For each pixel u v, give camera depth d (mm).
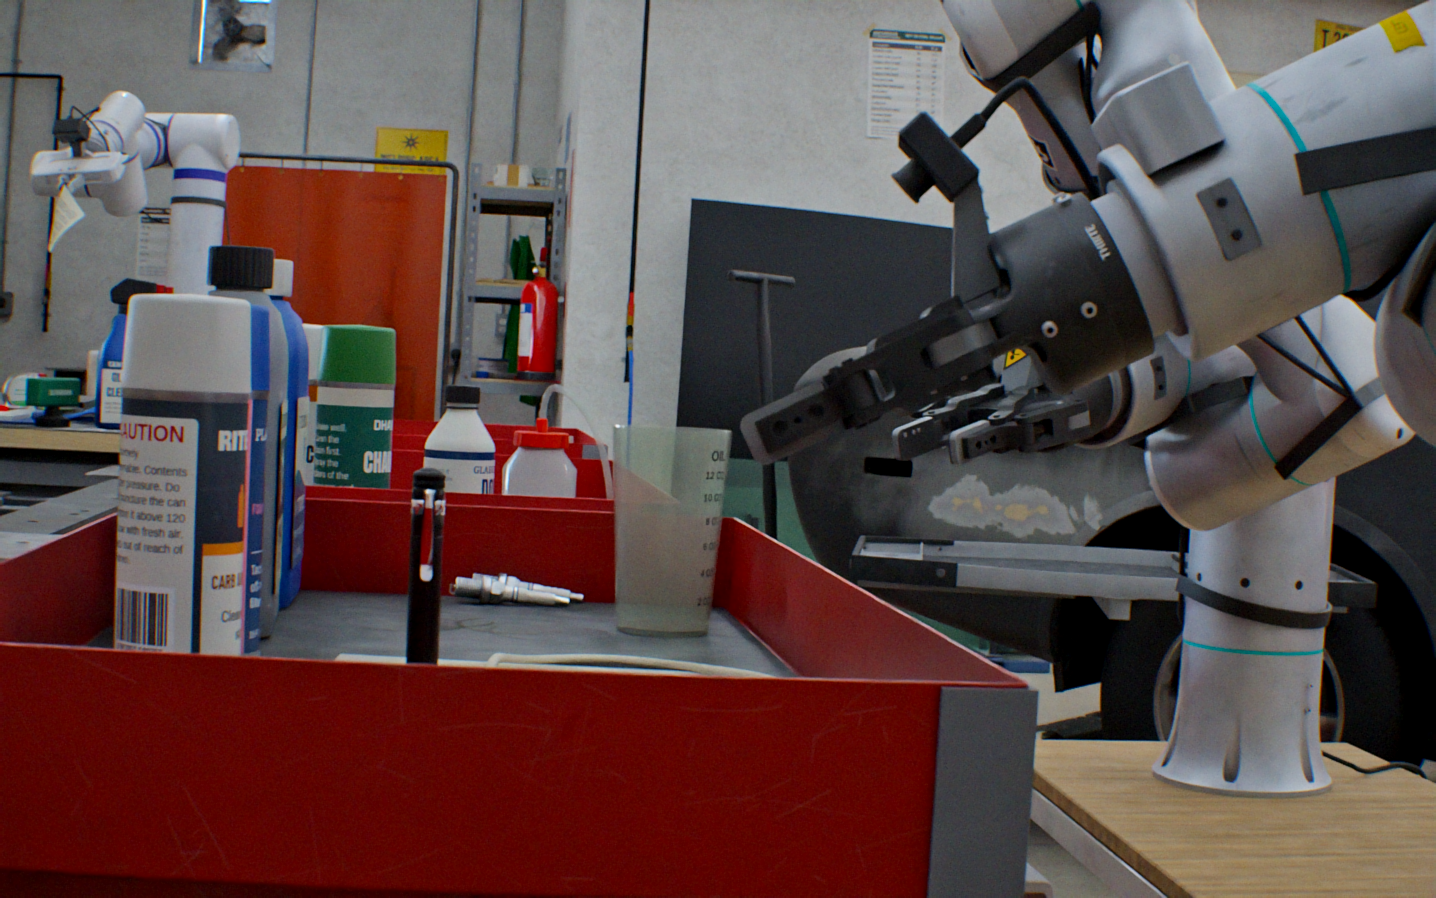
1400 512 3530
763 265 7346
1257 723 1626
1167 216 779
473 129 9645
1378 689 3641
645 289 7436
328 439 1620
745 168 7468
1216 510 1502
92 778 663
